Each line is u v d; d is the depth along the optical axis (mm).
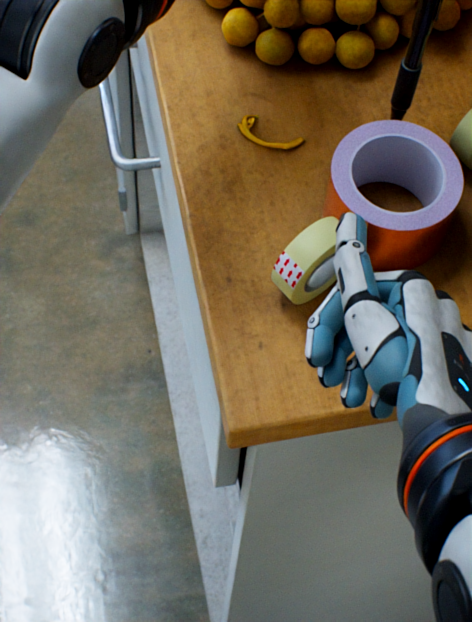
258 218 711
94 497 1551
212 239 702
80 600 1481
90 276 1722
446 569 390
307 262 638
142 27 554
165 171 832
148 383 1640
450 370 495
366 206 659
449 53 787
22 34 497
